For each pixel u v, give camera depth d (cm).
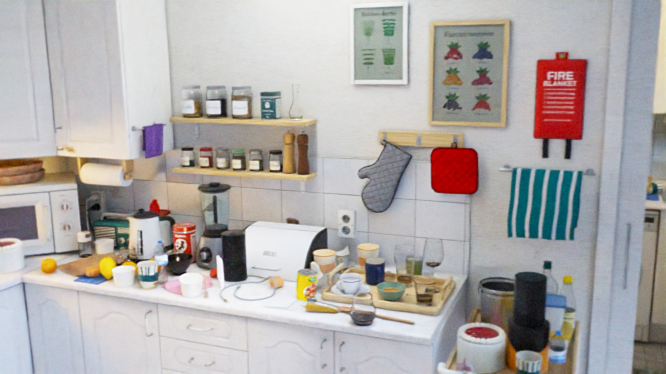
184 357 258.6
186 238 287.8
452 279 266.9
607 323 251.2
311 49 277.5
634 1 231.6
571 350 233.1
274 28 282.1
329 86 277.5
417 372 220.9
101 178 295.9
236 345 247.7
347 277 253.9
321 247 277.4
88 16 277.1
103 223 312.8
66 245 307.8
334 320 227.9
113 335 270.9
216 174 293.1
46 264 278.9
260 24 284.3
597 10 233.0
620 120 235.9
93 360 278.0
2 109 286.6
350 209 283.8
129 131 282.8
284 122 276.1
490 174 258.6
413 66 262.2
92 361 278.4
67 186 303.3
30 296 285.3
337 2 269.2
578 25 236.3
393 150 267.0
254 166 288.2
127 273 263.3
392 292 237.9
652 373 376.9
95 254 298.4
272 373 243.8
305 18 275.8
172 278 273.3
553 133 244.4
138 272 260.2
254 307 240.6
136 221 287.5
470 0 249.0
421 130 265.9
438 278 259.5
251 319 242.8
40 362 290.8
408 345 220.2
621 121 235.8
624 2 228.2
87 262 288.5
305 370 237.9
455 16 252.2
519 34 244.6
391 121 270.0
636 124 238.9
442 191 263.7
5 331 278.0
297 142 277.9
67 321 280.0
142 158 321.5
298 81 282.6
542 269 257.9
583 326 256.0
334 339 231.8
